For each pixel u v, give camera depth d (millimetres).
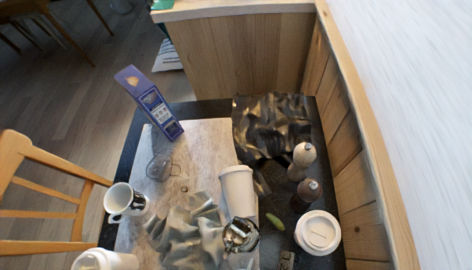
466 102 200
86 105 1725
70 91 1831
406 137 305
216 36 776
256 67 937
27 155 536
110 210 422
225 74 974
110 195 441
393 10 304
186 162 556
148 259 452
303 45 822
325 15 568
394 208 315
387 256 339
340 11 509
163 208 504
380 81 364
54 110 1730
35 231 1236
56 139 1573
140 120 635
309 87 860
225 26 737
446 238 232
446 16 212
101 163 1444
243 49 840
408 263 279
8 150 491
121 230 483
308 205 444
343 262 436
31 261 1151
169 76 1814
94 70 1948
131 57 1996
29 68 2077
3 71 2101
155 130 610
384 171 343
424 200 271
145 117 639
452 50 210
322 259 441
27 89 1905
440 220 242
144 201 482
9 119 1725
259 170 532
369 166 393
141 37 2158
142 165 559
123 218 456
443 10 215
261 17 706
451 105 220
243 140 575
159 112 478
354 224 478
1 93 1915
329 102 623
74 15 2584
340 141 557
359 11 412
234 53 858
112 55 2042
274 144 549
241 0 668
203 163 553
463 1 190
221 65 920
